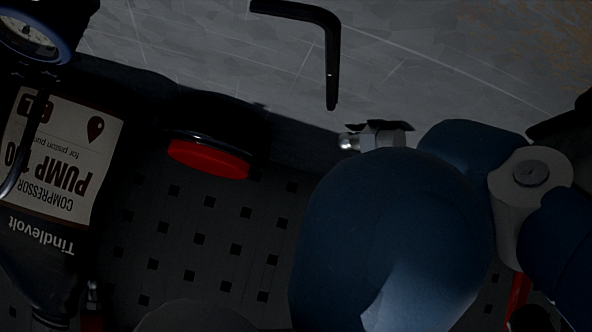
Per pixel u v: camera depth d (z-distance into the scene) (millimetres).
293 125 313
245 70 239
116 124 318
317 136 323
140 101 355
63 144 299
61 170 296
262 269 422
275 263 444
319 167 414
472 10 134
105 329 368
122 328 384
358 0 150
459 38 154
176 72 268
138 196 412
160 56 248
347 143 277
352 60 196
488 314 457
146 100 347
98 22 218
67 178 297
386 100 229
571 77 147
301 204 441
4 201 277
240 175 325
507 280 469
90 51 265
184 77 274
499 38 144
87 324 355
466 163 73
